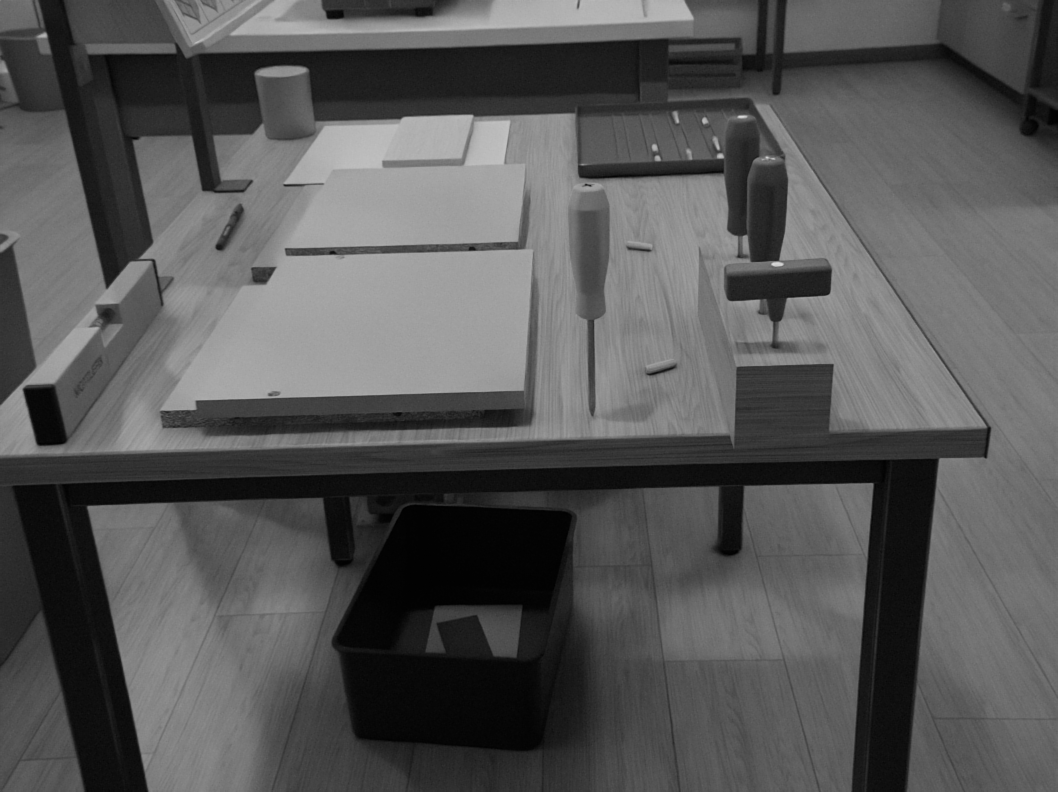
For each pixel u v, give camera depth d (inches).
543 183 63.22
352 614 72.66
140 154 197.00
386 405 38.48
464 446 38.10
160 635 82.48
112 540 93.44
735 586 84.64
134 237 90.77
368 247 51.38
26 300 139.93
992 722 72.10
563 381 41.62
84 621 42.31
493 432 38.44
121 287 45.78
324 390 38.76
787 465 39.72
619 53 84.89
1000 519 91.26
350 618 72.31
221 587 87.12
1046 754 69.80
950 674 75.88
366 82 85.98
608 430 38.25
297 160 68.98
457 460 38.32
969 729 71.61
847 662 77.08
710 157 65.83
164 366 44.04
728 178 42.38
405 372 39.75
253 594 86.15
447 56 85.13
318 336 42.75
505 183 58.99
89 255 153.35
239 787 69.58
